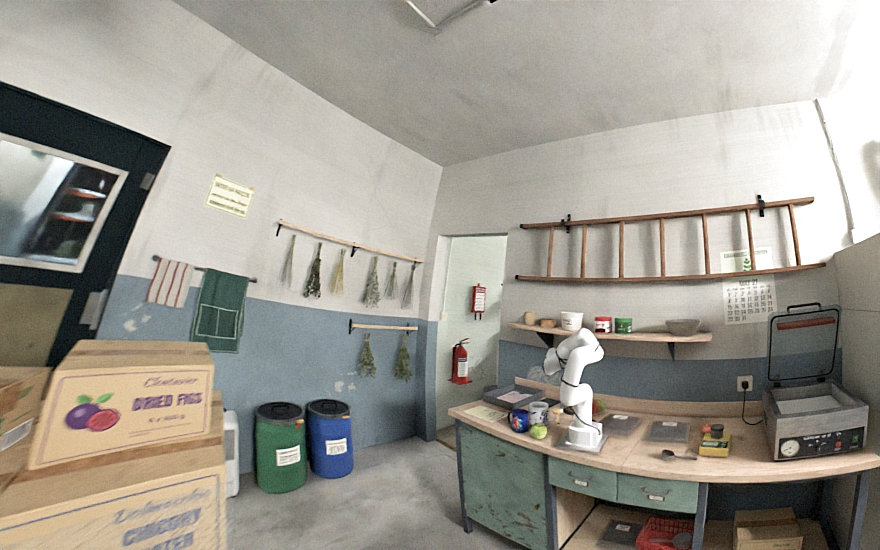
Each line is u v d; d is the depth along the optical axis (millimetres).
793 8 1089
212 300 656
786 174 1615
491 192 2403
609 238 1876
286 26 914
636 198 1913
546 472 913
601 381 1544
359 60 1315
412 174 2433
